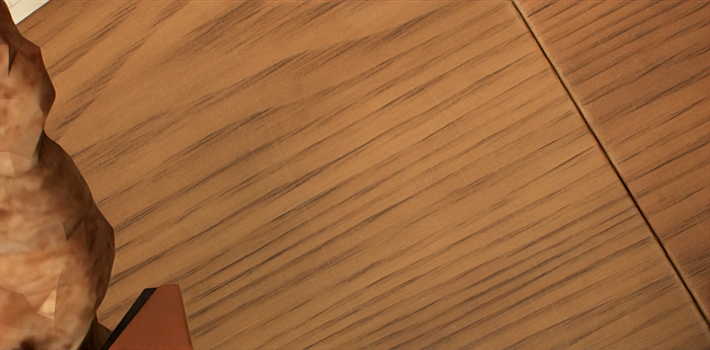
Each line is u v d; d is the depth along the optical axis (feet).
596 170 1.172
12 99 0.382
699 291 1.133
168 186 1.302
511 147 1.199
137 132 1.320
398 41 1.244
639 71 1.170
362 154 1.243
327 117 1.258
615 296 1.154
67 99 1.349
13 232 0.388
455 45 1.226
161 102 1.315
